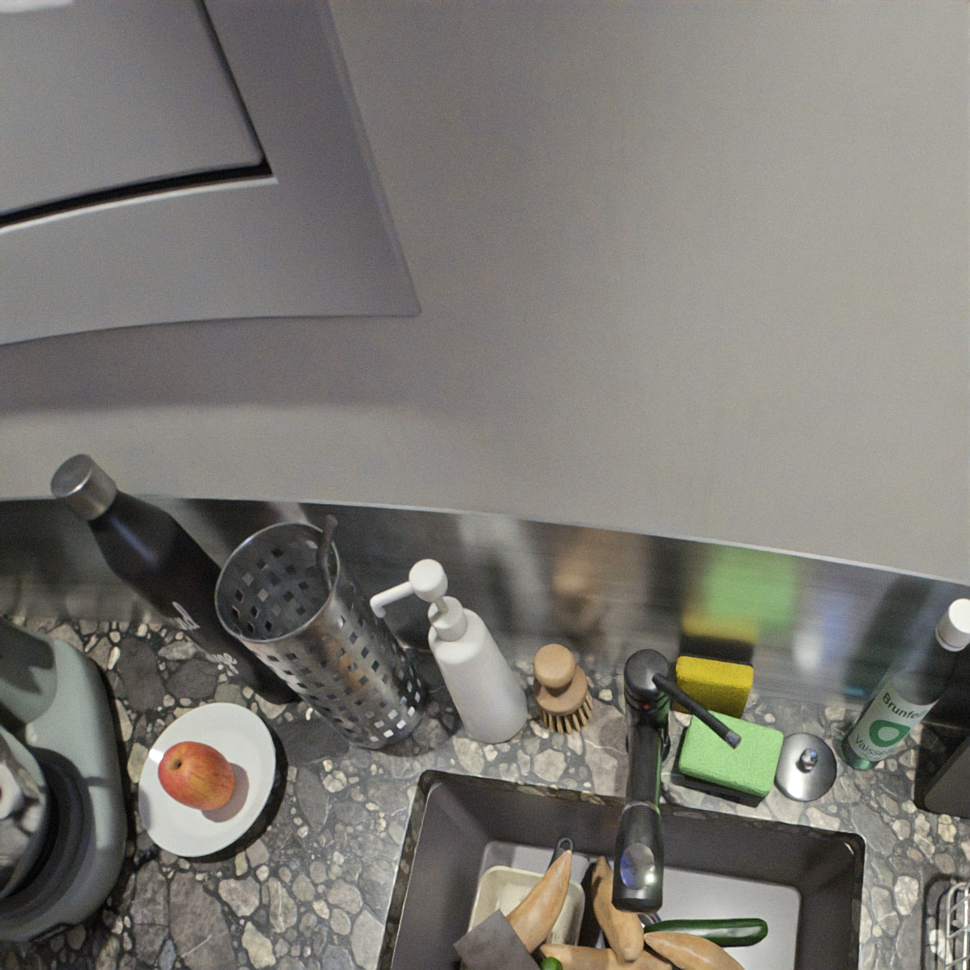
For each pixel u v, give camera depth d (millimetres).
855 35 157
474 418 328
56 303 253
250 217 221
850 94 173
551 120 192
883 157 190
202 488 398
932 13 147
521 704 545
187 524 432
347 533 429
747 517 373
